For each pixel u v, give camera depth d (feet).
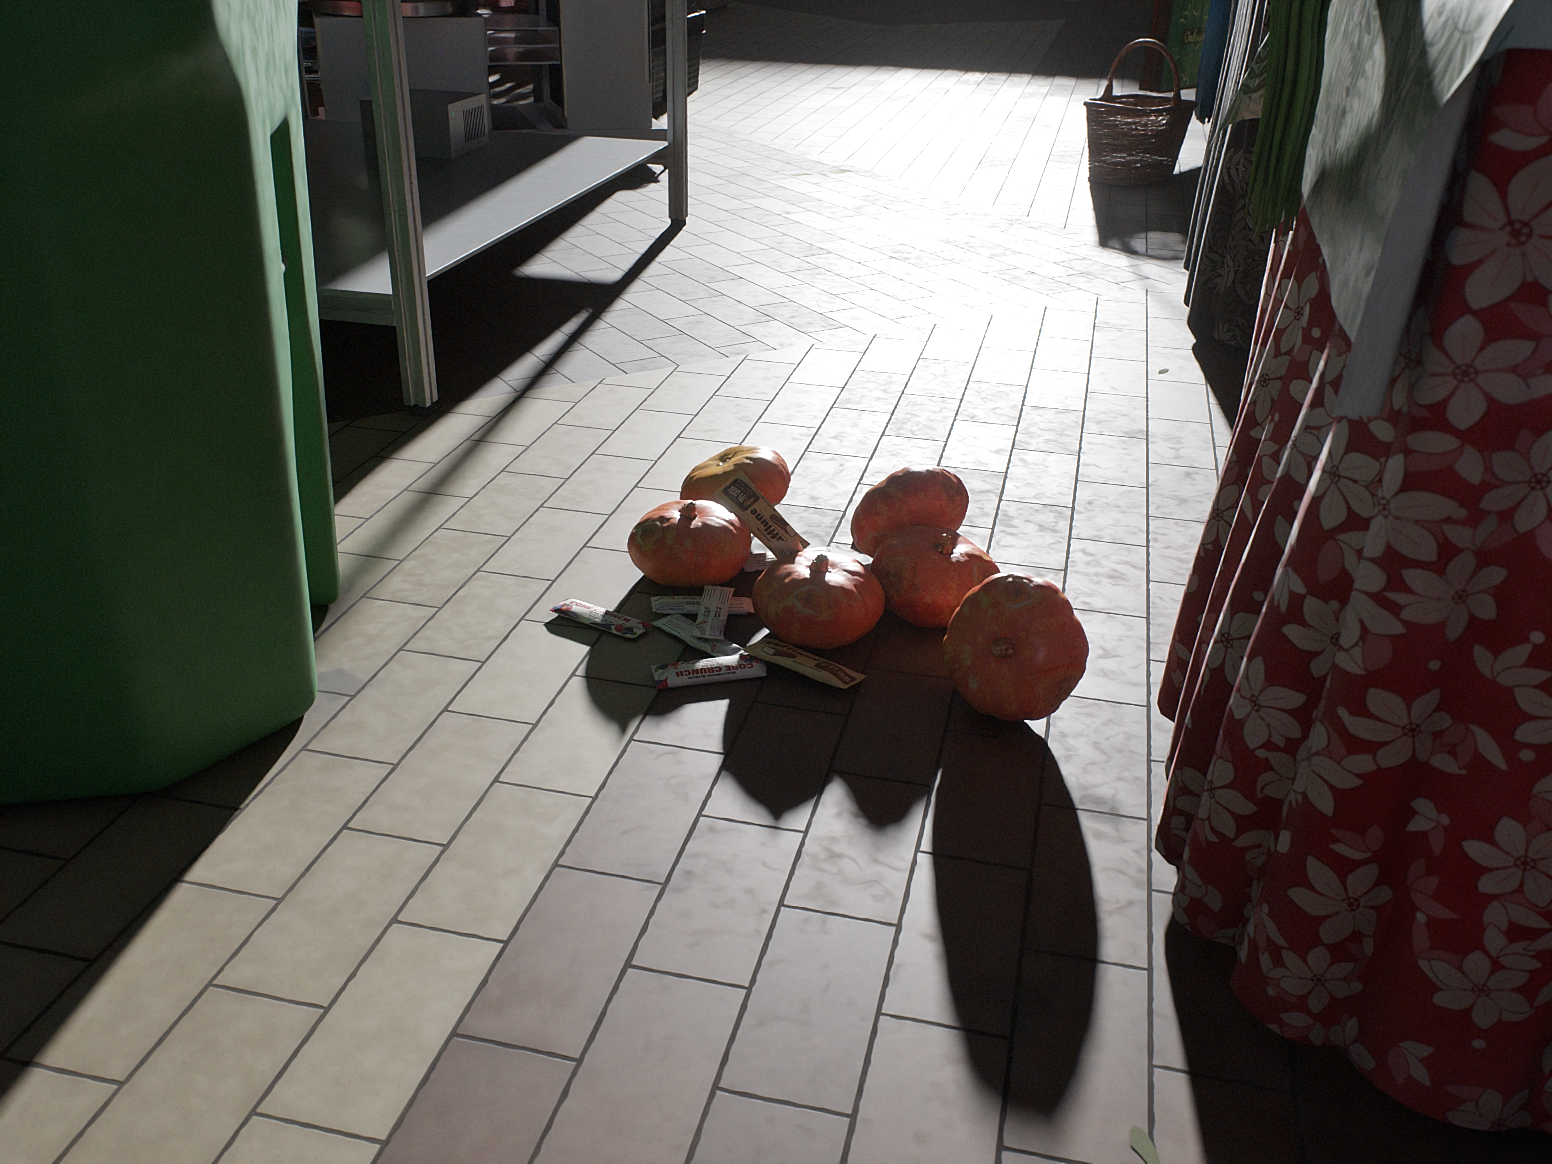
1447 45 2.972
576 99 16.049
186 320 4.503
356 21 15.125
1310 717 3.833
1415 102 3.149
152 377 4.471
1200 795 4.537
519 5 23.694
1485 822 3.380
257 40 4.658
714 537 6.537
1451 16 2.997
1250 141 9.493
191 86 4.175
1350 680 3.405
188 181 4.347
